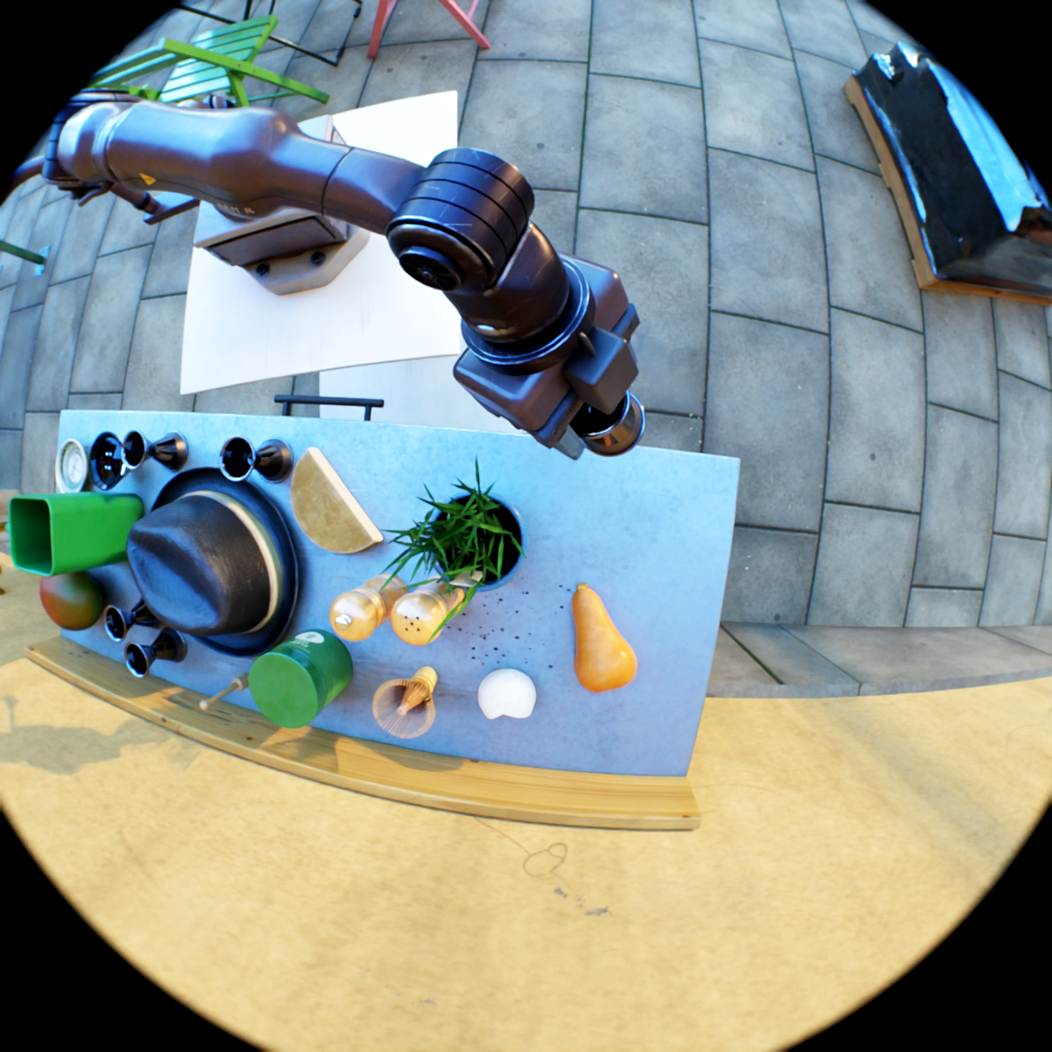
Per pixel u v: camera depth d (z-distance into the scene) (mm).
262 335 756
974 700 811
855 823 480
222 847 375
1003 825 376
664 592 598
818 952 283
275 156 175
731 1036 210
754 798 572
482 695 582
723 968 289
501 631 613
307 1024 204
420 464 612
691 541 593
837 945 285
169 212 591
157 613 516
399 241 186
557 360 252
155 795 414
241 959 247
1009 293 1281
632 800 546
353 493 619
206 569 515
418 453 611
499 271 202
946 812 451
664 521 595
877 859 399
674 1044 212
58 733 439
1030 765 492
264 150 172
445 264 185
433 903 372
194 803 428
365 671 628
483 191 177
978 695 835
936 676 915
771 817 524
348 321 745
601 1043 220
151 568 535
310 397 690
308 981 247
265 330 756
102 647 665
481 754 622
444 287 206
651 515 595
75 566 501
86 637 668
